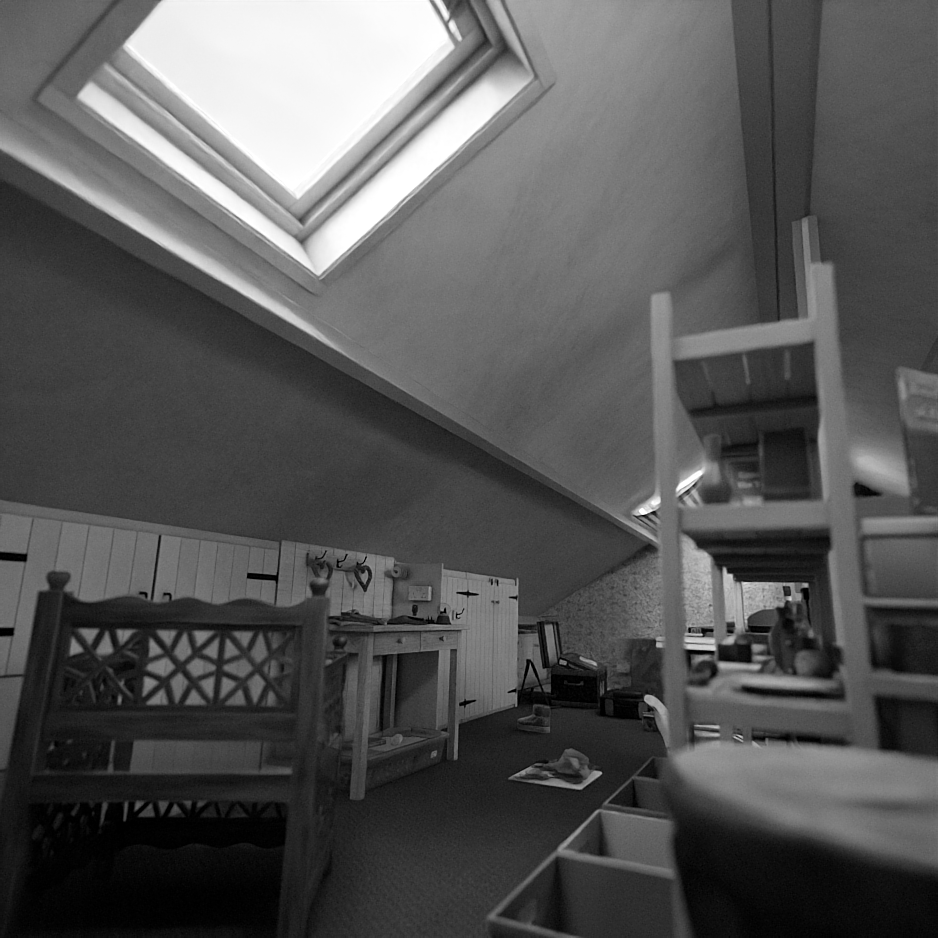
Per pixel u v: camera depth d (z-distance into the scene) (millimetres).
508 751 4041
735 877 566
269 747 1930
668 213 2629
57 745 1786
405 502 3666
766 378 1396
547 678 8086
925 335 3350
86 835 1961
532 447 3881
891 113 2172
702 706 1095
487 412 3262
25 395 1884
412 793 3059
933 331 3274
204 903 1898
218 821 2137
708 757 769
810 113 2329
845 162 2494
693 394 1506
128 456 2290
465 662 5091
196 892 1969
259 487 2838
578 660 6290
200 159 1726
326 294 2107
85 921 1788
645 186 2426
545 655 6235
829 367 1110
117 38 1298
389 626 3151
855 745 992
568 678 6128
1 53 1245
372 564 4044
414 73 1889
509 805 2913
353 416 2736
